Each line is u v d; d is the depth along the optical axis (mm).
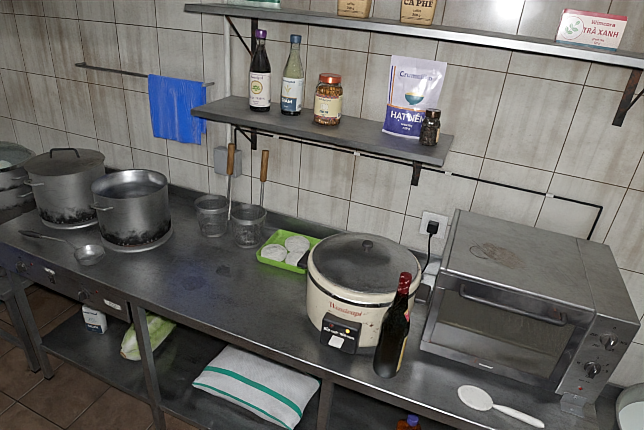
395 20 1137
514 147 1207
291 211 1609
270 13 1069
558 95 1106
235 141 1558
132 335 1735
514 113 1168
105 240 1490
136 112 1695
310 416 1593
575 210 1214
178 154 1704
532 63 1099
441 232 1398
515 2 1054
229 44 1397
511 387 1061
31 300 2324
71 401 1792
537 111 1143
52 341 1802
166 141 1699
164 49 1517
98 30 1594
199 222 1565
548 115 1137
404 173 1371
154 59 1552
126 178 1572
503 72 1135
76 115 1837
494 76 1148
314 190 1530
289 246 1520
